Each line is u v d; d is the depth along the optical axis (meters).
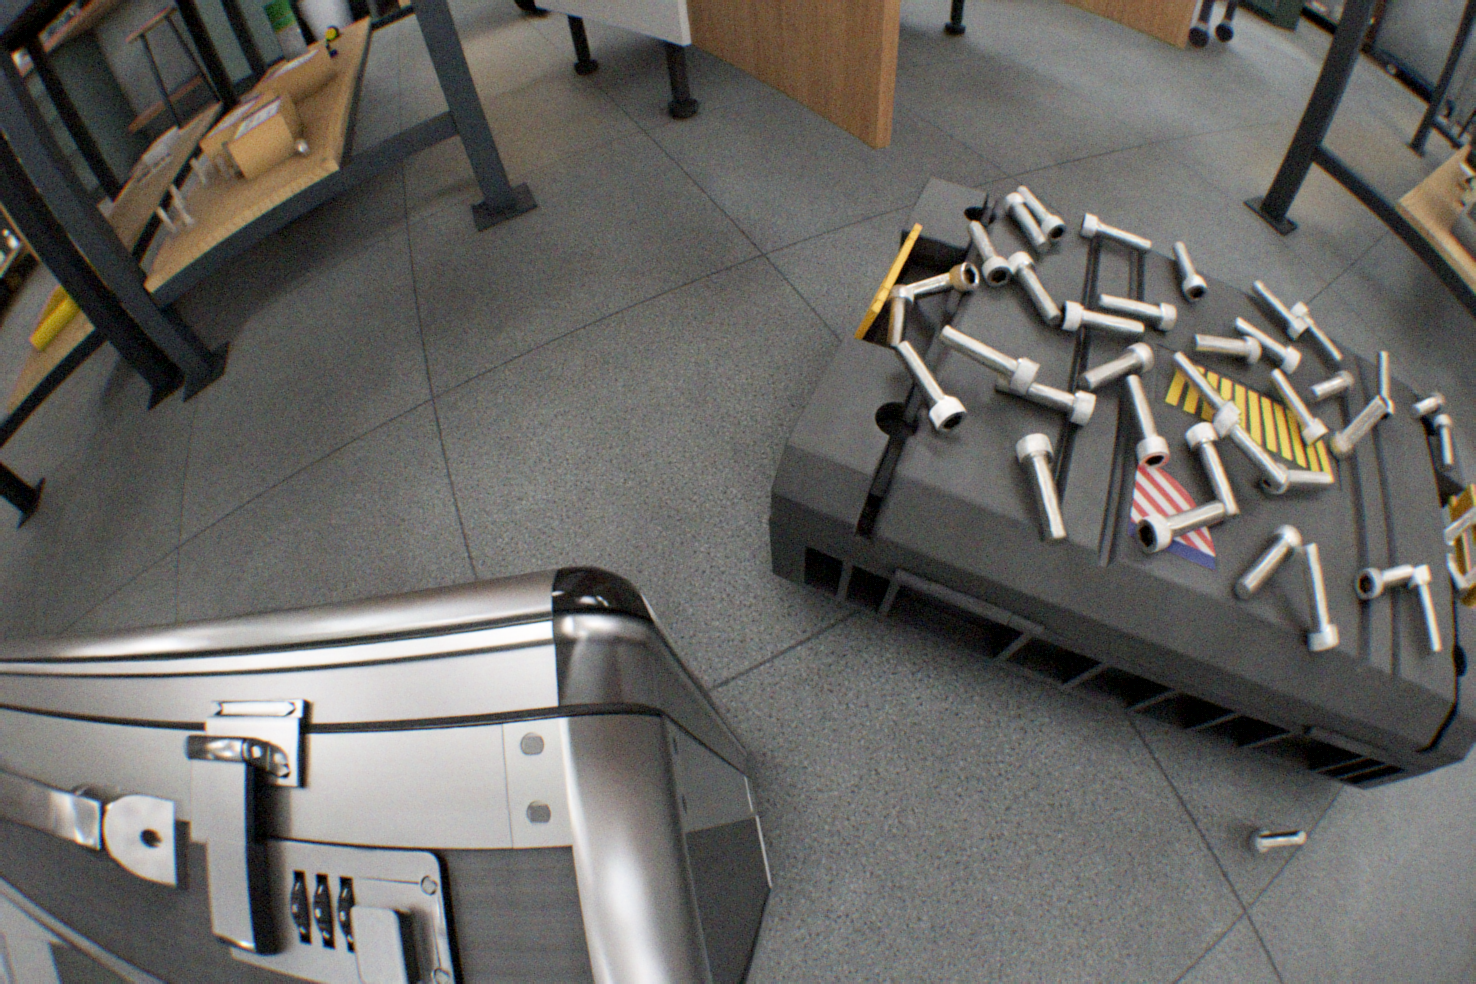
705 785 0.156
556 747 0.103
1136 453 0.296
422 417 0.577
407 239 0.766
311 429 0.584
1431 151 1.133
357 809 0.095
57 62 0.928
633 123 0.883
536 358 0.607
